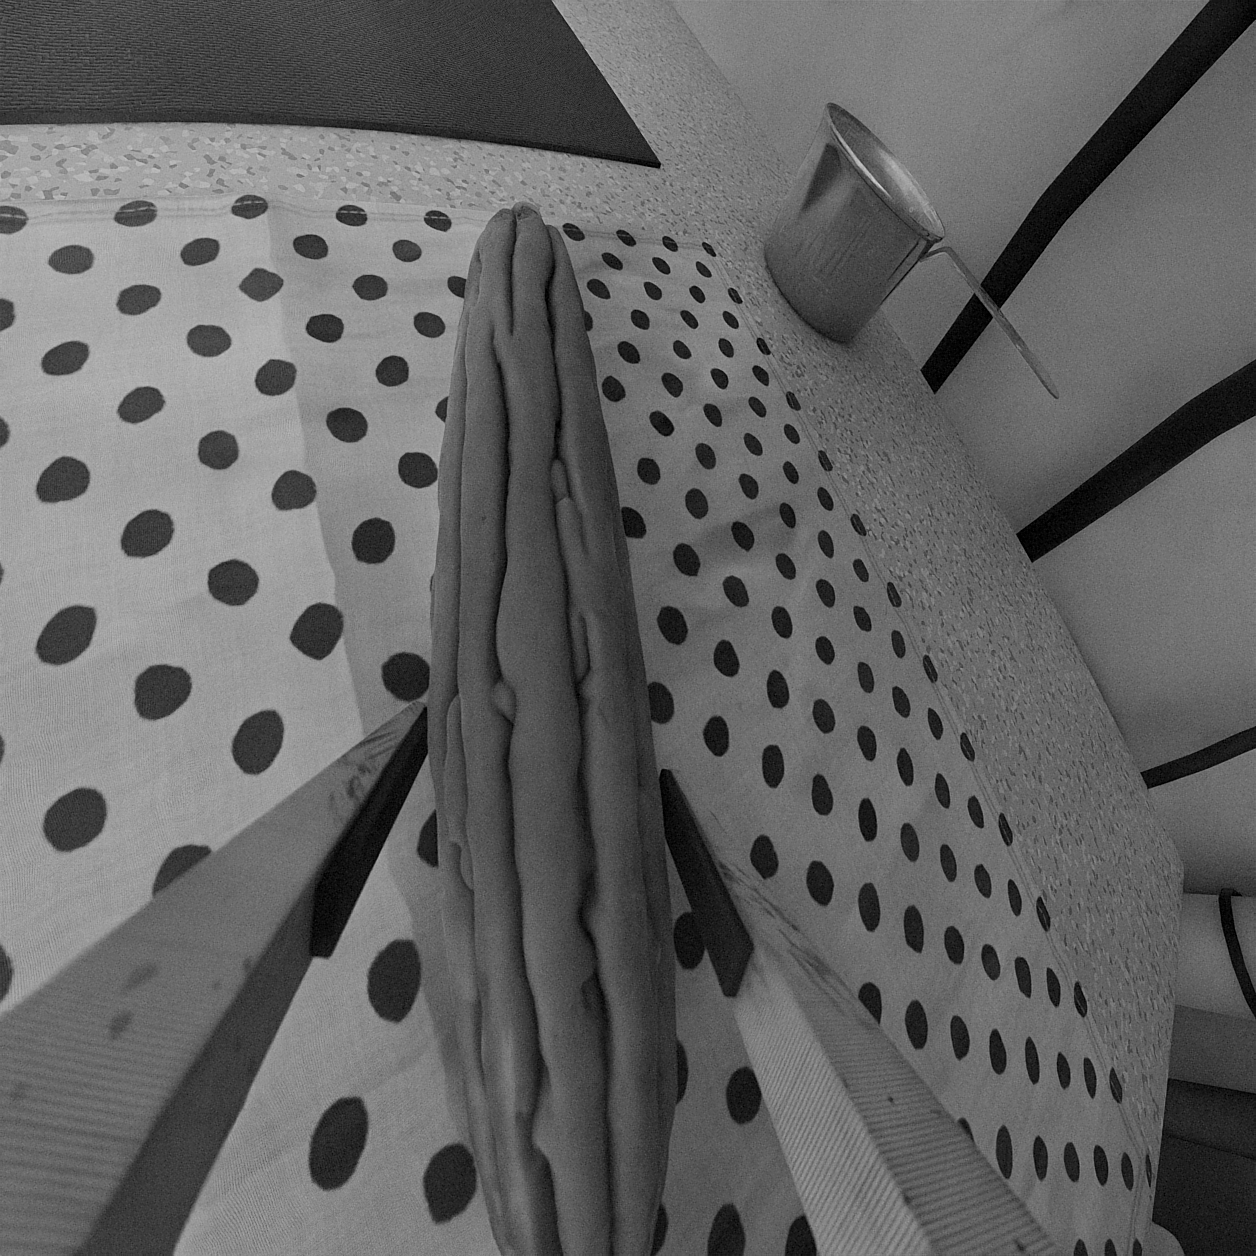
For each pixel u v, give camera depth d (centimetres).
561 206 14.7
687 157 20.9
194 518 6.9
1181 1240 24.1
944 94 23.6
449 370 10.2
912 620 14.5
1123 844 15.7
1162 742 21.7
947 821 11.7
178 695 6.1
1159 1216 25.1
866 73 26.9
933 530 17.5
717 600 11.0
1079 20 17.8
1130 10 16.3
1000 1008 10.2
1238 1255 21.5
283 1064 5.2
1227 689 18.9
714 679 10.1
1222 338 16.7
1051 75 19.3
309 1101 5.1
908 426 20.1
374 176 11.6
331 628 7.1
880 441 18.3
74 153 8.2
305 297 9.2
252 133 10.5
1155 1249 16.1
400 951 6.0
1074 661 19.3
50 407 6.5
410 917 6.2
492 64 16.2
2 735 5.0
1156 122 14.5
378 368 9.4
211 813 5.8
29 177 7.6
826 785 10.4
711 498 12.3
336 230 10.3
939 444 21.0
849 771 10.8
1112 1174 9.8
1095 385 21.2
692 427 13.1
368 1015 5.7
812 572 13.0
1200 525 18.7
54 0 9.1
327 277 9.7
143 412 7.1
